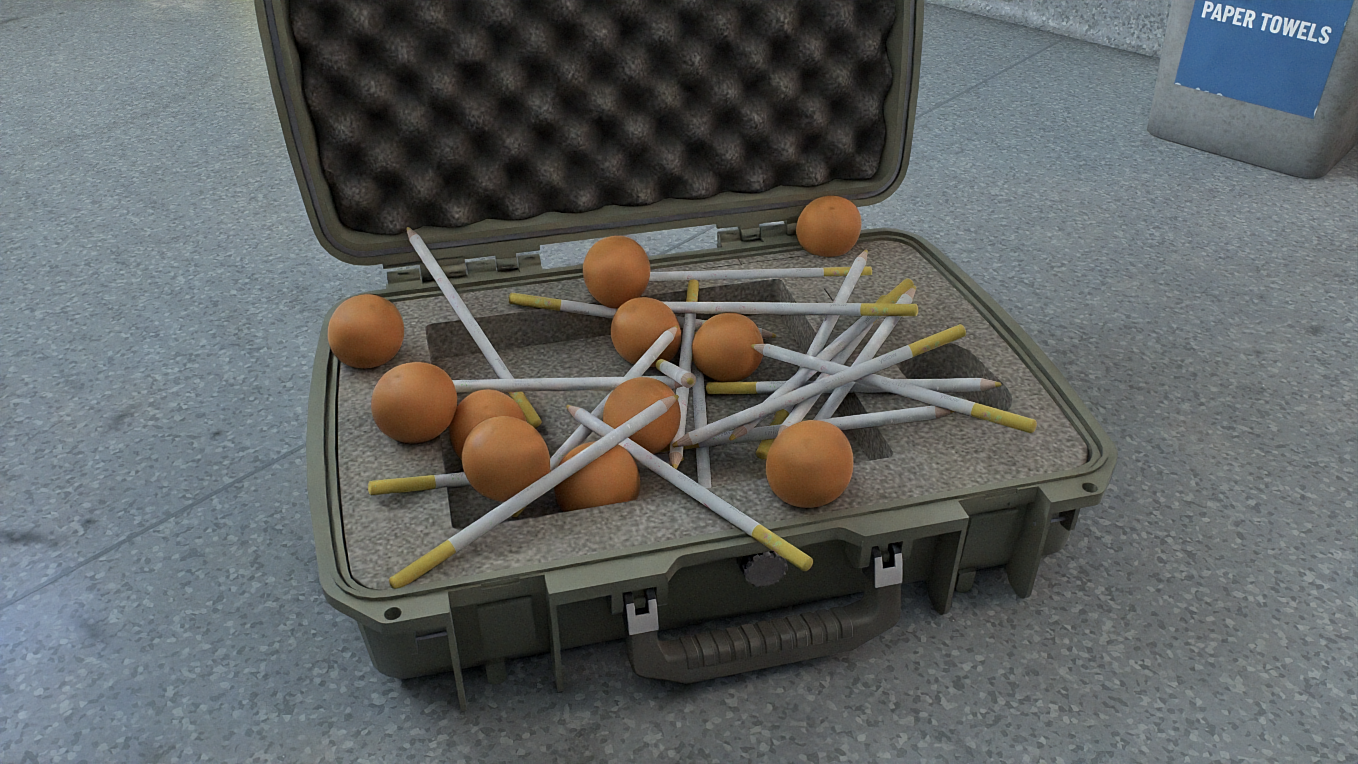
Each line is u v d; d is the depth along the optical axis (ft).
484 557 2.012
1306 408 2.826
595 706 2.083
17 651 2.188
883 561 2.105
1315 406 2.832
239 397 2.860
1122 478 2.607
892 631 2.231
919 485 2.171
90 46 4.963
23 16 5.296
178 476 2.611
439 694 2.105
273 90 2.559
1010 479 2.185
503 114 2.769
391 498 2.139
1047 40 5.035
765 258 2.886
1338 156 3.935
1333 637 2.219
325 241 2.706
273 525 2.477
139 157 4.027
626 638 2.048
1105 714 2.070
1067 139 4.160
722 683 2.127
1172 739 2.025
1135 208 3.710
